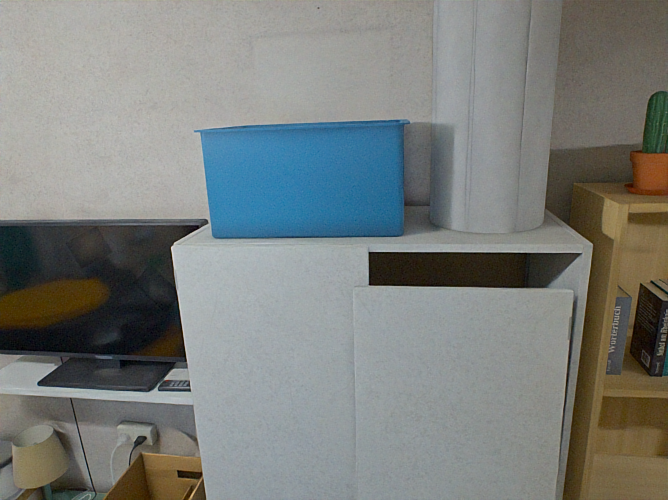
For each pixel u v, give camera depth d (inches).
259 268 37.84
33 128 55.66
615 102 45.76
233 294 38.84
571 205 48.41
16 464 62.20
